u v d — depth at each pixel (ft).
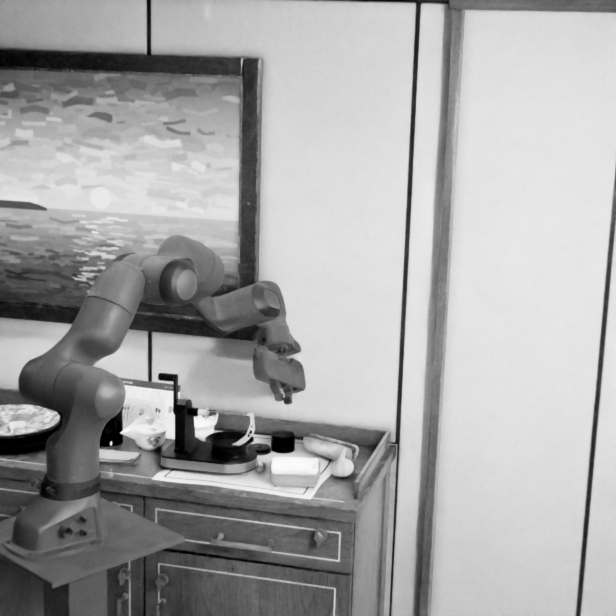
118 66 10.435
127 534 8.632
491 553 10.689
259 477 9.838
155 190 10.659
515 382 10.287
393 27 9.880
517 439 10.395
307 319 10.635
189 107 10.409
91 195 10.825
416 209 10.169
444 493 10.675
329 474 9.945
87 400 8.068
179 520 9.697
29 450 10.252
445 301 10.092
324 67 10.098
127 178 10.700
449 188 9.868
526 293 10.093
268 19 10.127
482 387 10.370
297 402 10.836
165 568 9.830
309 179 10.346
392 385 10.572
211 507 9.598
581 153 9.726
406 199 10.184
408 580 10.950
